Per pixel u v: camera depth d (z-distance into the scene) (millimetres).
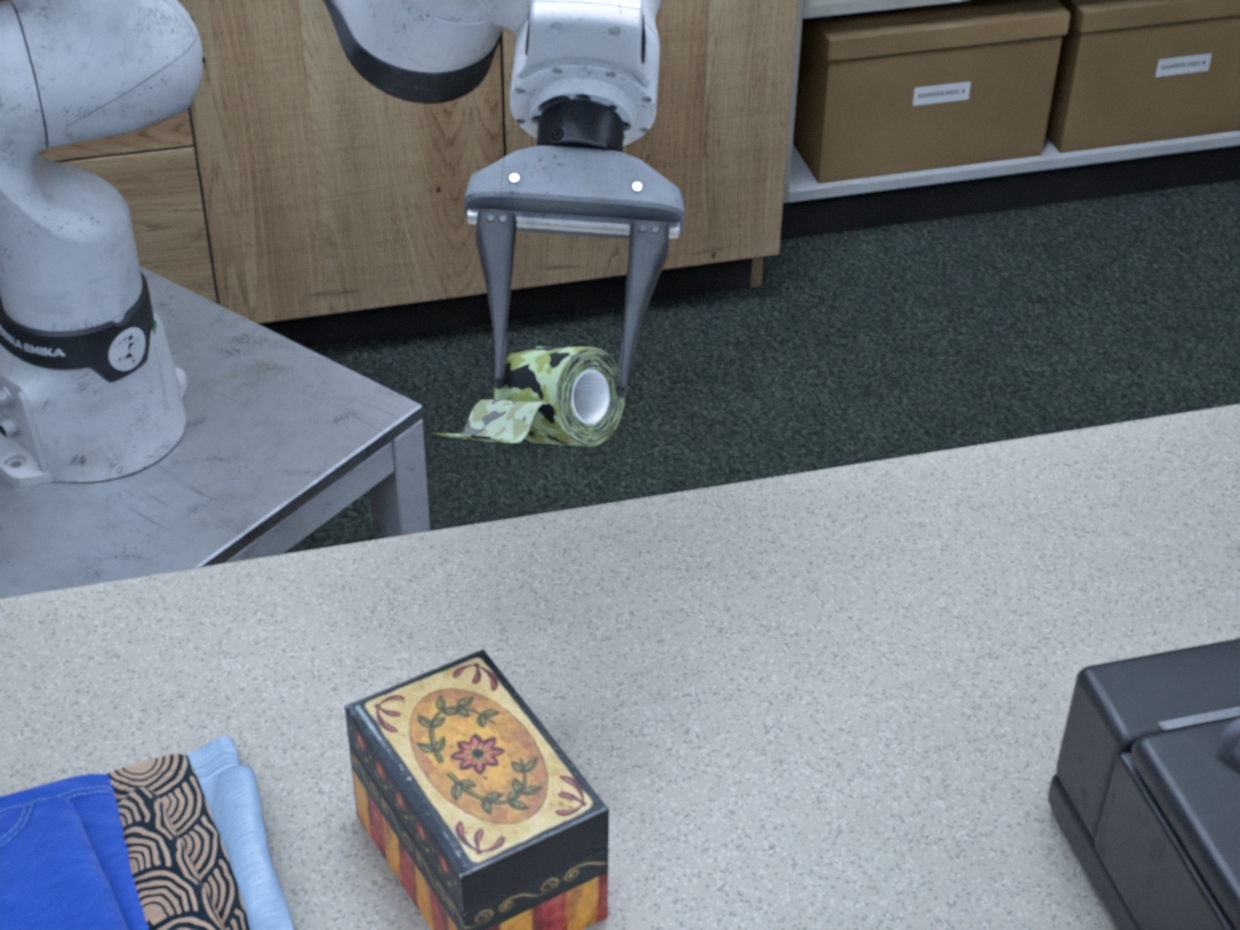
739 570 1289
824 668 1217
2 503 1541
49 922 1012
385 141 2508
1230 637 1242
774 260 2956
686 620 1250
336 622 1246
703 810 1125
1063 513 1338
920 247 2989
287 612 1253
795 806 1128
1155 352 2774
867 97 2833
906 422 2640
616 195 1092
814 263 2950
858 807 1128
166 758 1140
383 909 1067
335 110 2462
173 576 1279
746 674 1212
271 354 1704
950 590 1275
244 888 1050
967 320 2834
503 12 1153
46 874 1033
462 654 1224
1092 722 1044
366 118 2480
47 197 1427
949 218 3056
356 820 1117
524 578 1281
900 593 1272
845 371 2731
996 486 1360
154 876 1052
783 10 2534
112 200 1476
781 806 1128
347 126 2481
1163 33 2893
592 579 1281
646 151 2617
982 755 1160
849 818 1121
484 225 1089
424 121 2504
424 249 2626
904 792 1137
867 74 2808
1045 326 2823
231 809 1092
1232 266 2954
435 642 1233
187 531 1516
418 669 1213
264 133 2458
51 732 1169
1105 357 2763
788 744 1166
